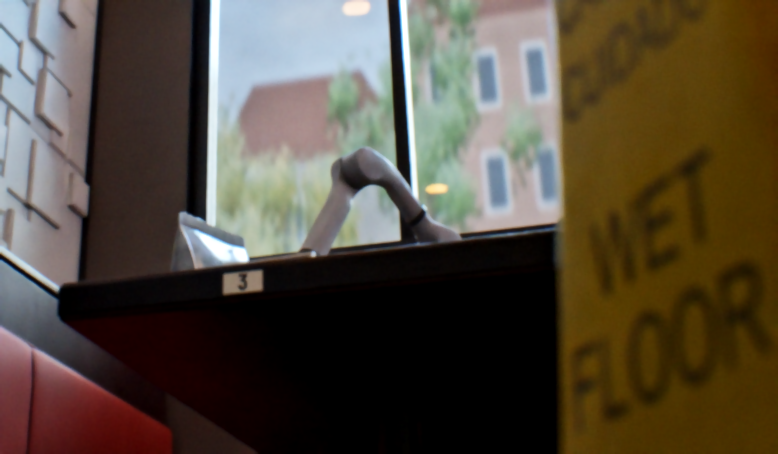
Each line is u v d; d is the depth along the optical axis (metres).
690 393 0.433
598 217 0.519
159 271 3.101
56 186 3.071
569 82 0.567
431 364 1.580
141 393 2.798
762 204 0.417
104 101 3.390
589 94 0.547
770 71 0.437
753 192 0.423
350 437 1.975
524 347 1.525
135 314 1.410
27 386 2.210
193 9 3.459
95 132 3.353
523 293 1.341
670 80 0.487
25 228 2.885
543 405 1.790
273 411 1.820
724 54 0.455
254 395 1.736
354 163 2.134
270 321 1.430
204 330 1.462
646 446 0.451
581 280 0.522
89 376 2.547
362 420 1.870
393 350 1.535
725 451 0.408
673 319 0.453
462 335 1.479
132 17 3.491
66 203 3.162
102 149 3.321
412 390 1.537
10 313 2.261
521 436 1.973
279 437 1.976
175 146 3.253
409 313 1.403
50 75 3.131
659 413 0.448
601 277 0.507
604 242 0.510
